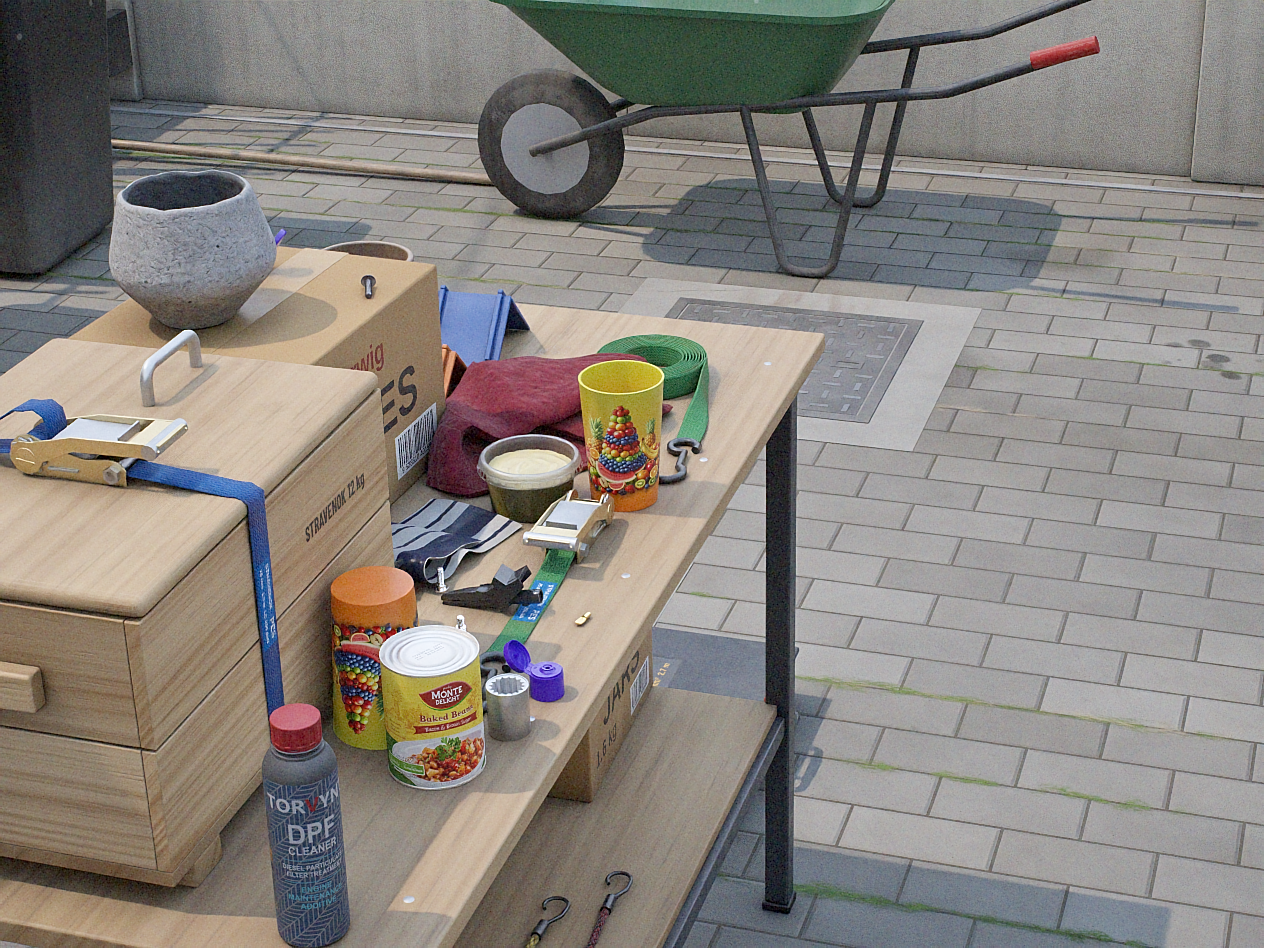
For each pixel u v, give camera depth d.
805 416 4.177
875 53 5.438
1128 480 3.913
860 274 4.822
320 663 1.803
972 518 3.799
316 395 1.805
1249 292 4.678
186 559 1.567
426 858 1.669
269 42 5.923
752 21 4.564
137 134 5.829
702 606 3.551
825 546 3.721
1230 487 3.880
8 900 1.636
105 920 1.612
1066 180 5.322
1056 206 5.177
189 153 5.577
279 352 2.018
